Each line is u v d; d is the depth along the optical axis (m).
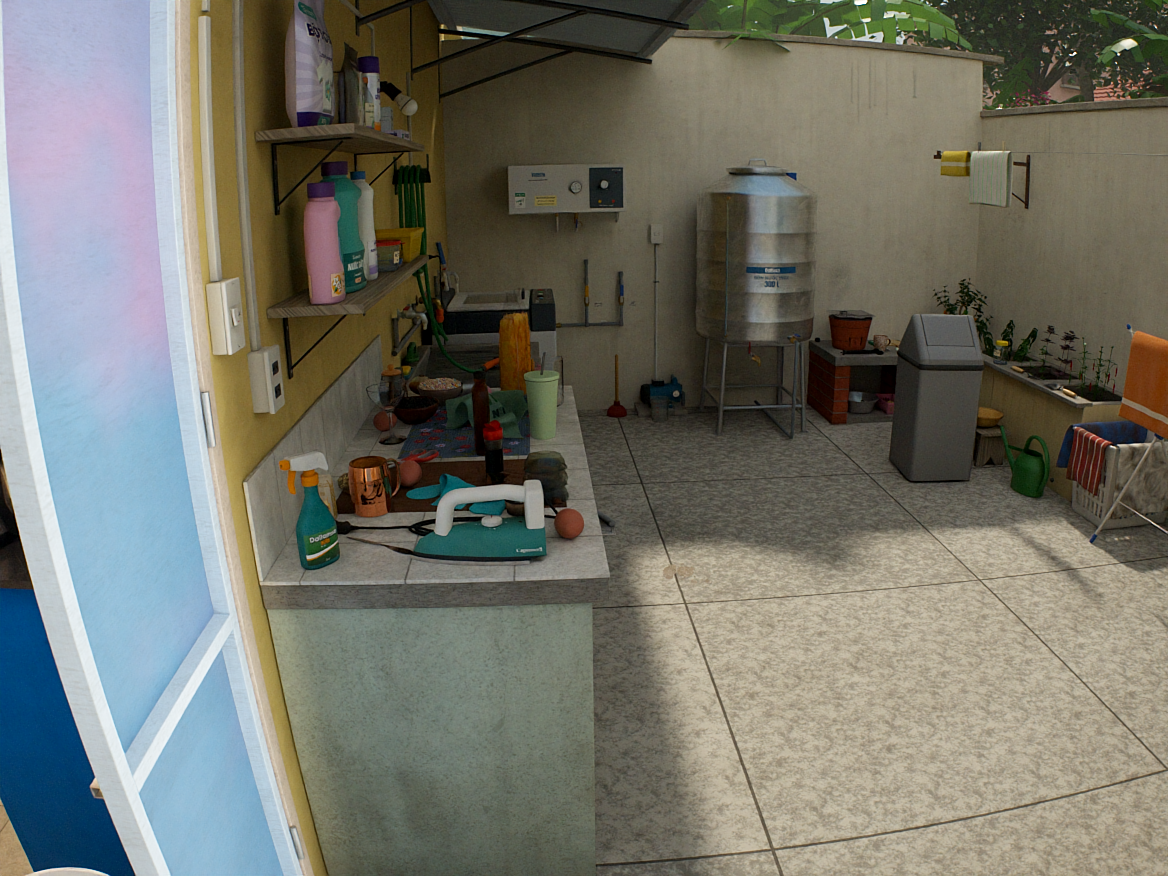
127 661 0.993
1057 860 1.648
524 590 1.508
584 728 1.619
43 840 1.512
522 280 5.250
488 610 1.527
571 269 5.250
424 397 2.487
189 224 1.176
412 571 1.522
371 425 2.439
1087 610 2.771
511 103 4.922
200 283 1.228
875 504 3.858
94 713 0.845
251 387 1.482
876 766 2.078
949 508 3.777
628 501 3.970
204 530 1.279
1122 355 3.861
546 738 1.621
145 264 1.099
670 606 2.987
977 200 4.143
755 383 5.546
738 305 4.701
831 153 5.125
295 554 1.588
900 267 5.372
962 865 1.688
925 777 2.012
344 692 1.563
